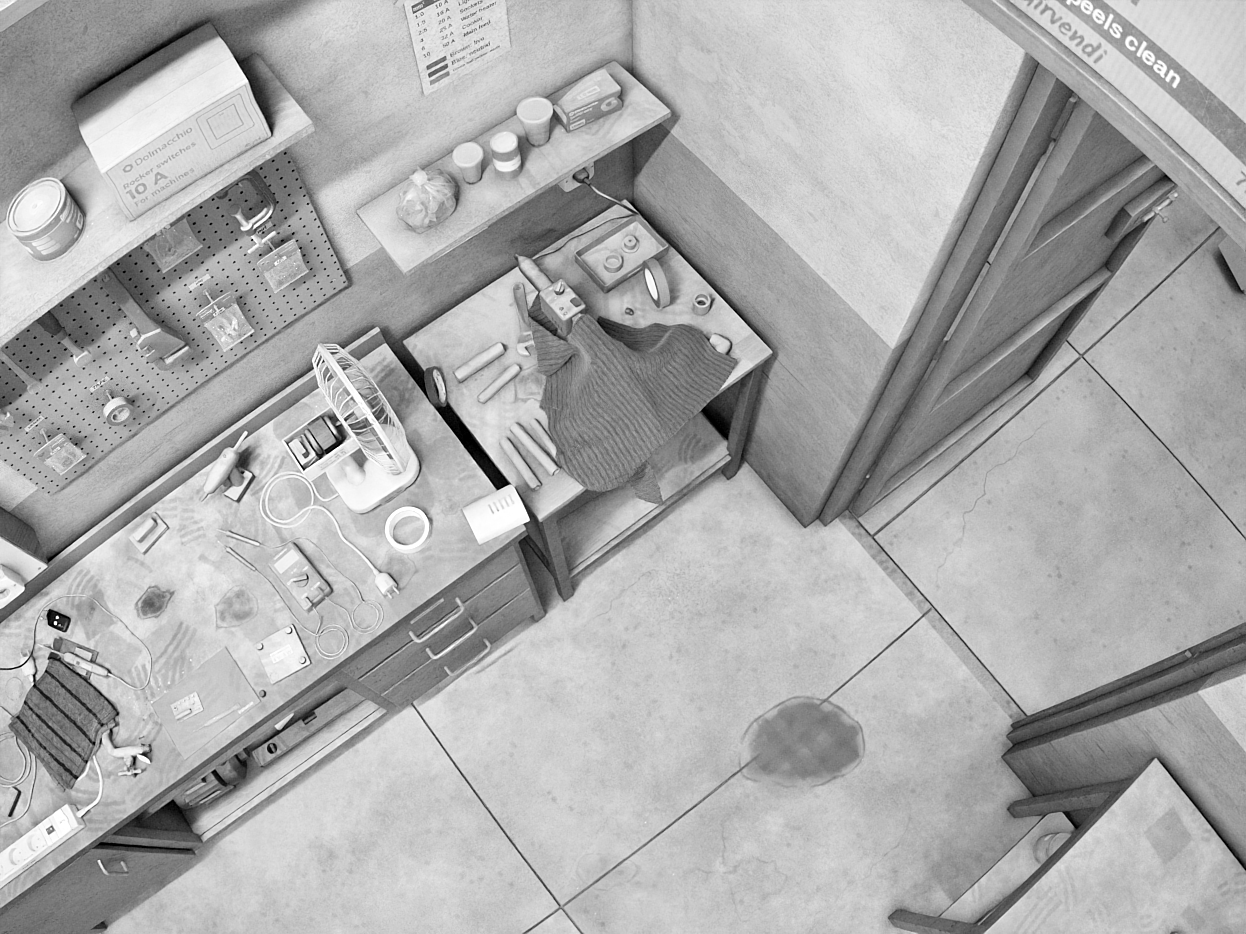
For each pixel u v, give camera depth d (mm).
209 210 1608
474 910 2583
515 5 1735
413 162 1912
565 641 2882
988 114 1307
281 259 1747
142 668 1994
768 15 1589
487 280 2437
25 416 1647
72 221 1269
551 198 2334
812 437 2545
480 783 2723
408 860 2637
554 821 2681
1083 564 2941
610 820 2681
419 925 2565
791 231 1998
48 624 2016
